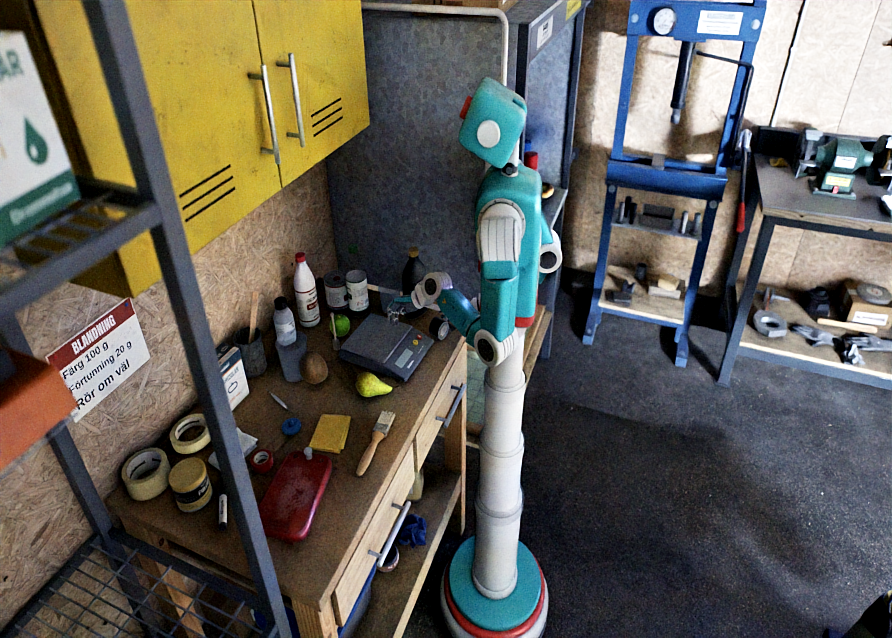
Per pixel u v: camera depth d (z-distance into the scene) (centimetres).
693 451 256.7
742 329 272.2
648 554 217.9
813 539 221.0
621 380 294.5
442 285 134.6
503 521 169.1
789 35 260.6
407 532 186.7
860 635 123.4
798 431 264.4
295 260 166.4
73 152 80.4
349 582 121.0
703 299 336.1
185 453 136.4
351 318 178.2
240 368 147.5
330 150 139.9
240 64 105.5
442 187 176.2
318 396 151.2
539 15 154.0
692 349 312.5
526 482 245.8
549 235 146.3
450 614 191.9
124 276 89.9
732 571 211.6
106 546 126.1
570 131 246.4
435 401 157.6
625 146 312.8
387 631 163.9
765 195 245.7
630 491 240.7
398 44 160.2
